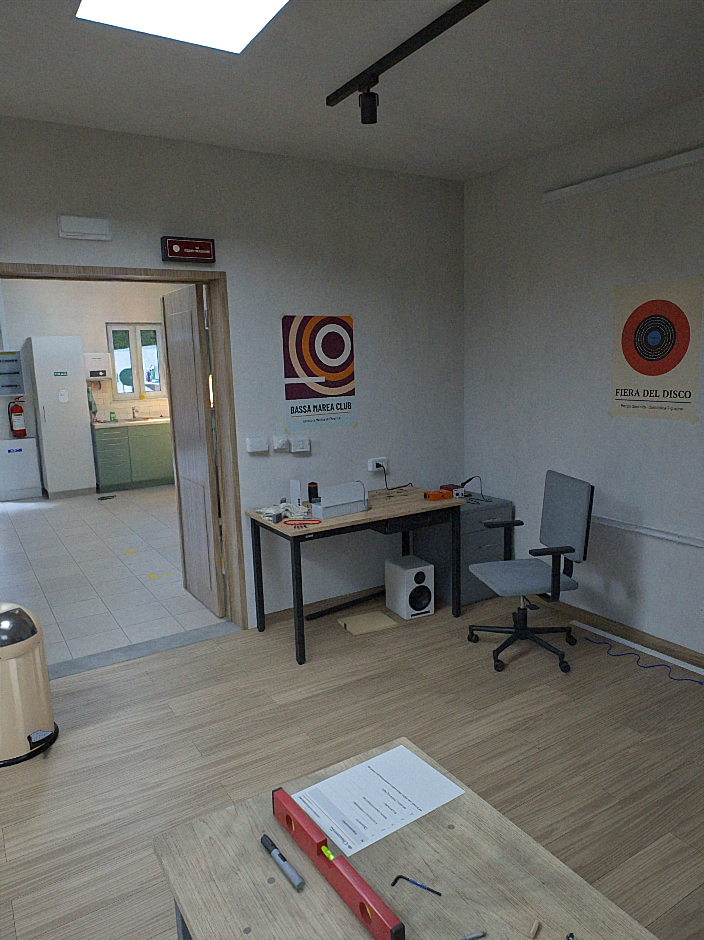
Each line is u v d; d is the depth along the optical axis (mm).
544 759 2667
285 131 3367
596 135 3556
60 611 4446
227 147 3587
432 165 4059
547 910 1060
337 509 3681
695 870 2079
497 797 2449
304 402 4046
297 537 3437
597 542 3871
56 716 3115
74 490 8320
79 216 3223
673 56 2641
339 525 3535
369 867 1161
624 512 3689
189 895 1113
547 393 4059
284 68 2636
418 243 4332
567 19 2318
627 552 3703
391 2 2169
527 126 3409
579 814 2346
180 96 2880
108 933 1918
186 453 4396
